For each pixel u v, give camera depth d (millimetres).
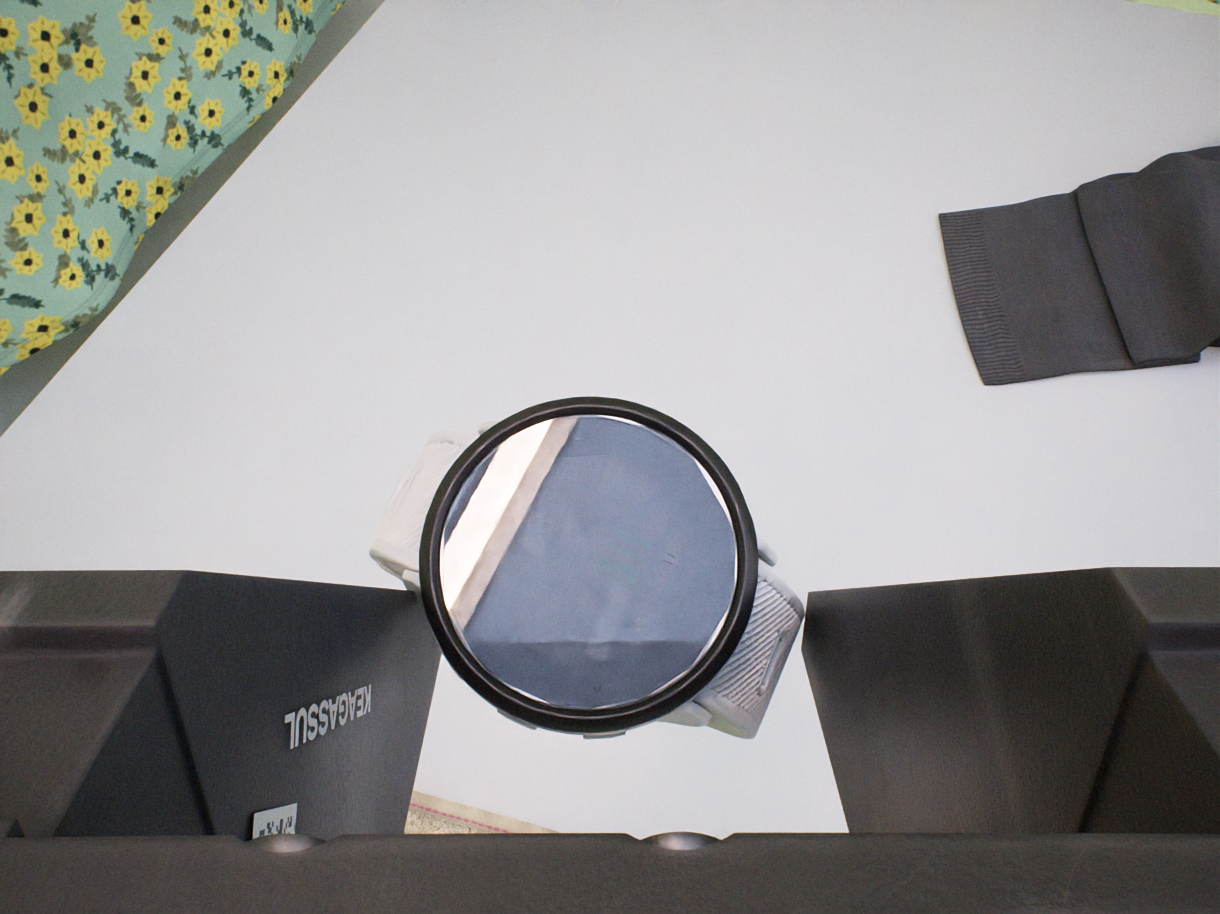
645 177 501
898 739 103
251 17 539
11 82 446
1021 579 72
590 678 121
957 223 455
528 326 466
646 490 127
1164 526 375
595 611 123
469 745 374
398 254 501
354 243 509
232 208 535
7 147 445
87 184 494
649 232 483
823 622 137
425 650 139
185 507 445
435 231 505
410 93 559
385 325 479
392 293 489
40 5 446
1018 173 467
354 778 100
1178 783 54
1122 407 401
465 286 484
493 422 134
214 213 535
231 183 544
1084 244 436
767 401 427
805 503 401
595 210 495
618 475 128
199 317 500
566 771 364
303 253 511
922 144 484
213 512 442
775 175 489
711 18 552
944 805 89
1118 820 60
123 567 435
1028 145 474
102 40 475
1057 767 67
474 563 125
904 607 100
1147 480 385
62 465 467
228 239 524
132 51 490
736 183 490
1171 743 54
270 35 555
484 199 510
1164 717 55
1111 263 424
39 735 51
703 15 554
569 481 128
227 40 530
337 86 571
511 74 554
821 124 501
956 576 378
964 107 492
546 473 128
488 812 357
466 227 503
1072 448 396
